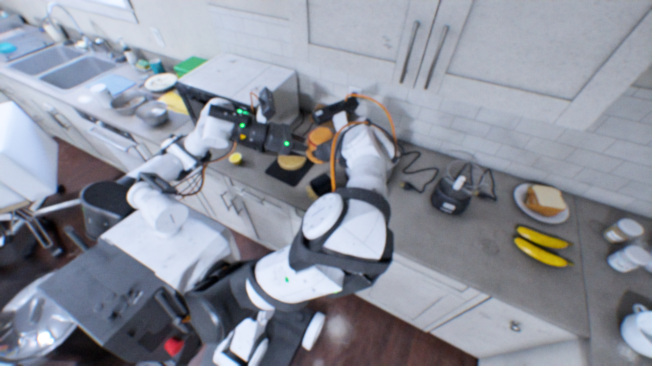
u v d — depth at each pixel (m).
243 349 1.275
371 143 0.485
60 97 1.692
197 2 1.390
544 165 1.107
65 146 2.751
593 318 0.826
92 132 1.770
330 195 0.383
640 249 0.880
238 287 0.460
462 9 0.621
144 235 0.566
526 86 0.674
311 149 0.802
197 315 0.457
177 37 1.657
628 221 0.948
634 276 0.906
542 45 0.603
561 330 0.879
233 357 1.399
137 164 1.968
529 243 0.953
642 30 0.511
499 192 1.146
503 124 1.071
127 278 0.494
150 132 1.450
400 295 1.346
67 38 2.292
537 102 0.680
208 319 0.439
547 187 1.082
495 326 1.078
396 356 1.528
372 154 0.479
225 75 1.287
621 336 0.794
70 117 1.949
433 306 1.229
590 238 1.000
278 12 1.208
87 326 0.432
